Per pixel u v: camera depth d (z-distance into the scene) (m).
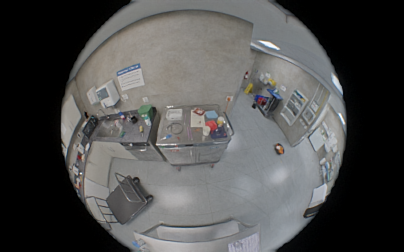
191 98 1.332
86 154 0.515
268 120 2.830
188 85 1.162
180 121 1.131
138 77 0.888
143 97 1.145
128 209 0.634
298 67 1.204
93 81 0.515
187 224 0.868
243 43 0.736
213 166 1.589
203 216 1.011
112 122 1.117
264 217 0.827
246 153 1.926
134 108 1.243
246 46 0.766
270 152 1.936
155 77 0.971
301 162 1.584
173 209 1.052
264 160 1.788
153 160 1.523
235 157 1.855
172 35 0.604
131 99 1.105
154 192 1.211
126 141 0.924
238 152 1.941
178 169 1.494
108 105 0.829
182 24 0.510
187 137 0.987
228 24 0.534
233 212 1.050
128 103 1.138
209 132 1.056
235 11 0.298
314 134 1.875
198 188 1.388
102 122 1.077
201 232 0.652
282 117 2.475
